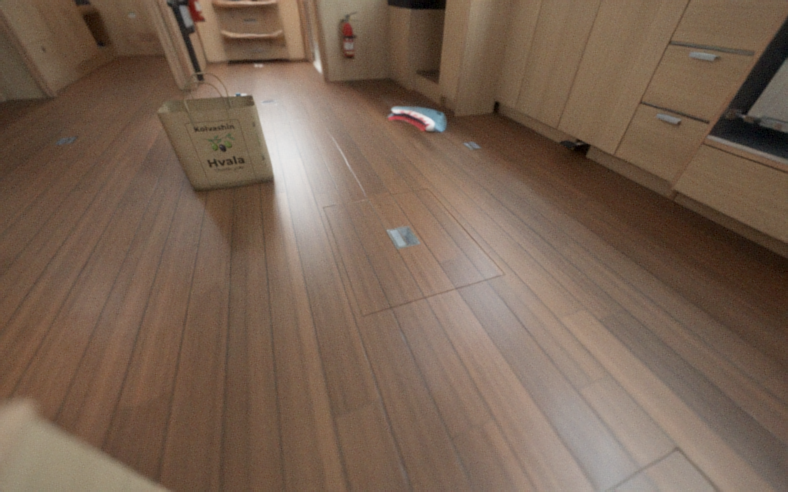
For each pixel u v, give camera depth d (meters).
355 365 0.685
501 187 1.329
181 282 0.861
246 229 1.055
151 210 1.127
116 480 0.350
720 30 0.998
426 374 0.674
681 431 0.598
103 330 0.737
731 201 1.028
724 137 1.057
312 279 0.883
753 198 0.977
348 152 1.568
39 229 1.025
